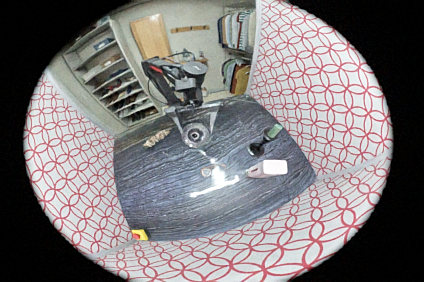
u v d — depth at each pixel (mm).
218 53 1298
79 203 154
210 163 497
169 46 877
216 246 209
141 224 338
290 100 426
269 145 519
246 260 94
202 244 240
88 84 724
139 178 473
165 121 653
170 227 340
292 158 468
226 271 63
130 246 185
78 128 301
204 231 329
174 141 572
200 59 1218
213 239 270
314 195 260
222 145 539
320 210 149
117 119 1539
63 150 181
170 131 608
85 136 349
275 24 134
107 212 271
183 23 601
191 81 191
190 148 544
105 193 342
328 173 310
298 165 444
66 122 213
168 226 343
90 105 861
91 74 594
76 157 254
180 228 339
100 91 1039
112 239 156
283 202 362
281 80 402
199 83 261
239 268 66
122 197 414
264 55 372
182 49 1078
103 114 1158
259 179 437
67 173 169
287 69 322
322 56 118
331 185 223
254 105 675
